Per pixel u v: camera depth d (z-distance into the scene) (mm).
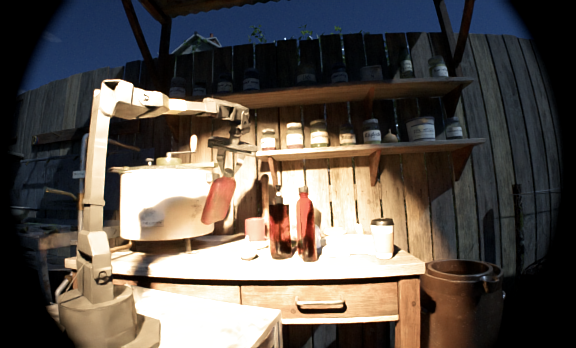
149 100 429
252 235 971
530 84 1200
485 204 1157
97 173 370
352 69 1319
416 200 1201
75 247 1369
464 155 1089
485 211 1153
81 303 315
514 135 1181
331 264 640
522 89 1203
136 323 384
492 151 1189
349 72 1318
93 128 384
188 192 843
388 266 599
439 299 757
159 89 1368
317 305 631
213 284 668
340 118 1292
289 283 646
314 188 1262
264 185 1118
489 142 1192
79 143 1454
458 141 1017
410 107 1261
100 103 380
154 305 509
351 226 1218
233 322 440
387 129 1260
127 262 700
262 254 789
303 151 1083
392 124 1261
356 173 1248
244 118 692
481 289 685
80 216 863
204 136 1362
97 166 371
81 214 866
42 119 1523
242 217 1283
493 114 1208
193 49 3742
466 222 1159
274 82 1358
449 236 1161
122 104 394
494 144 1189
